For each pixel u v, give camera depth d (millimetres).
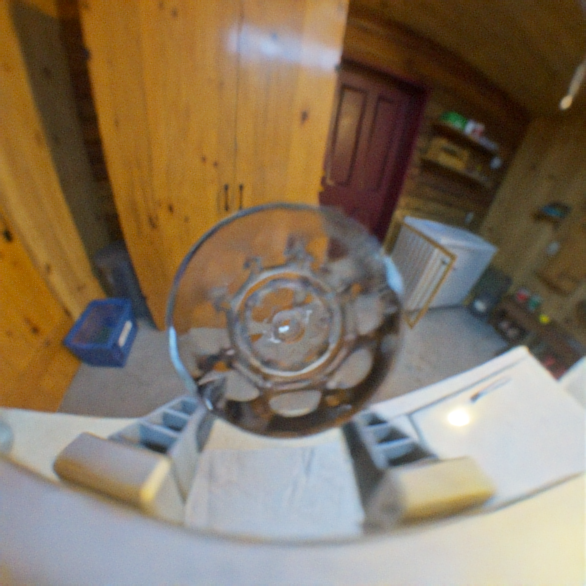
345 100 1319
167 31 474
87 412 900
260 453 249
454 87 1132
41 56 542
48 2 454
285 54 604
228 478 217
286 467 237
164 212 961
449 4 584
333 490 214
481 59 894
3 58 392
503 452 229
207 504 188
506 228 1828
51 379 847
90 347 960
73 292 1085
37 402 723
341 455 253
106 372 1131
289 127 815
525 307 1502
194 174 878
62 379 931
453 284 1856
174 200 935
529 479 188
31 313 764
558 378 1062
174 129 727
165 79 587
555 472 186
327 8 494
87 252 1229
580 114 865
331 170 1710
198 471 218
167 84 602
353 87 1257
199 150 813
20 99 523
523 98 1085
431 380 1334
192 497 191
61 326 968
